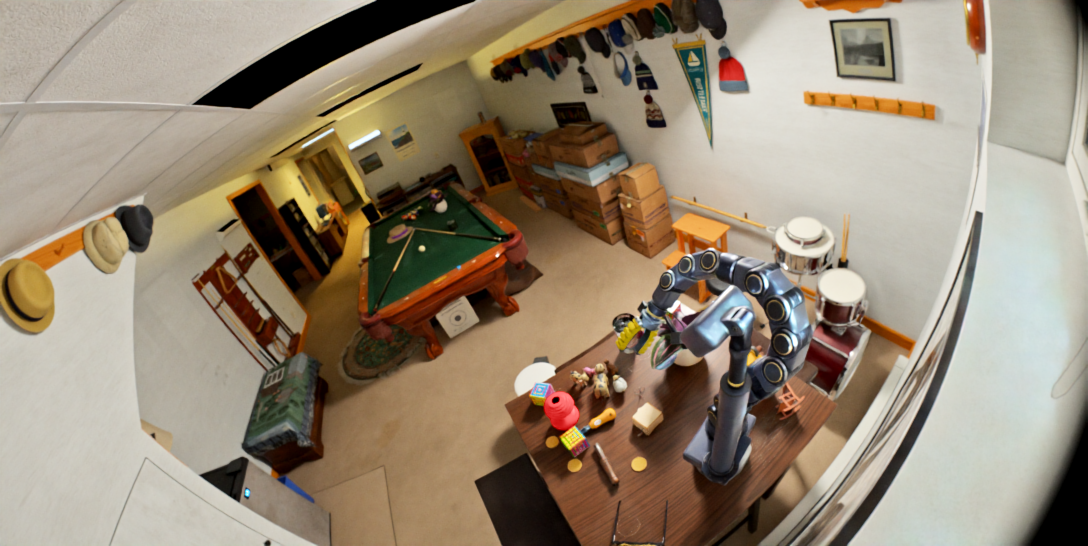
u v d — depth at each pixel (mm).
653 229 2799
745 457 642
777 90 1403
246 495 1238
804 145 1396
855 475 333
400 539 1510
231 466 1360
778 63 1313
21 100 200
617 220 3250
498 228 2807
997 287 149
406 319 2633
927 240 836
